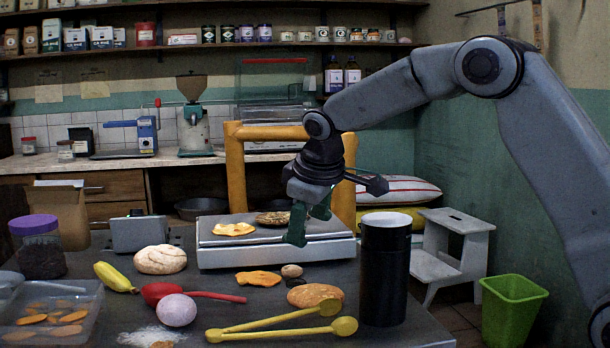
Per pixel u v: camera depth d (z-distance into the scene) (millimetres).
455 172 2577
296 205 666
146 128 2331
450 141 2607
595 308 347
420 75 464
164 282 803
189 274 915
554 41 1665
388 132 3044
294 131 2041
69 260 977
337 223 1014
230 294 822
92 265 952
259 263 929
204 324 708
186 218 2466
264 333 651
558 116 362
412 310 739
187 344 644
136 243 1015
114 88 2695
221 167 2892
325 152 619
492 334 1777
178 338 661
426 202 2968
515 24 1892
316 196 642
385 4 2632
